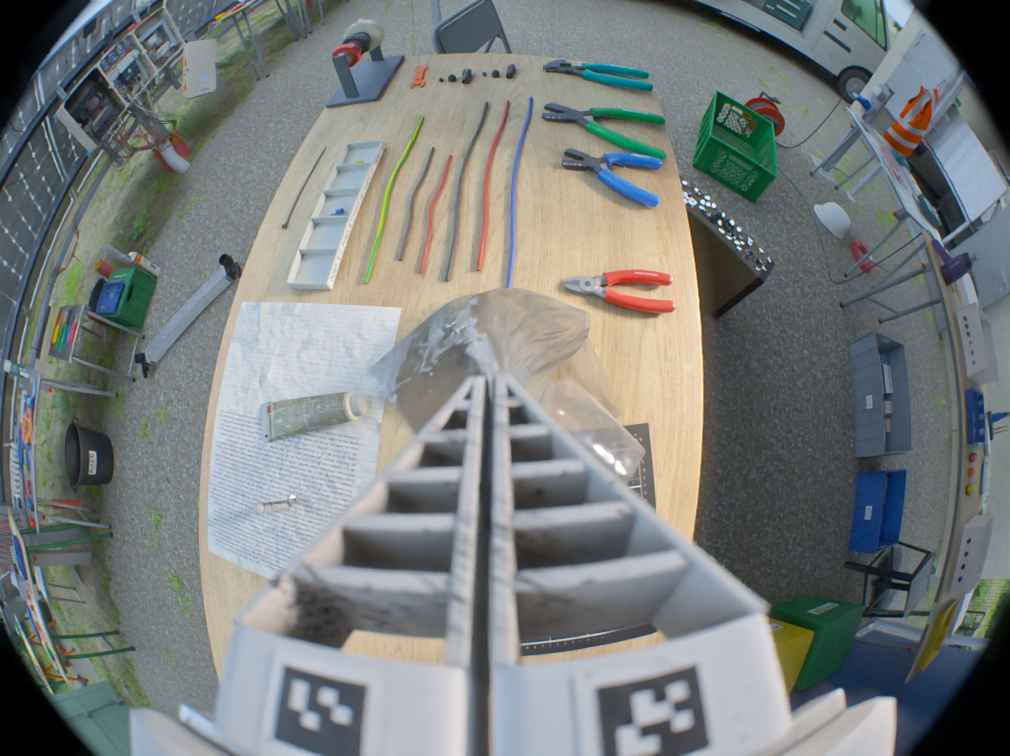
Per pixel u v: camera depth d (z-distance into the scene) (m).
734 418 1.255
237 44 2.291
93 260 1.516
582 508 0.059
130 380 1.274
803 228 1.472
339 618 0.059
